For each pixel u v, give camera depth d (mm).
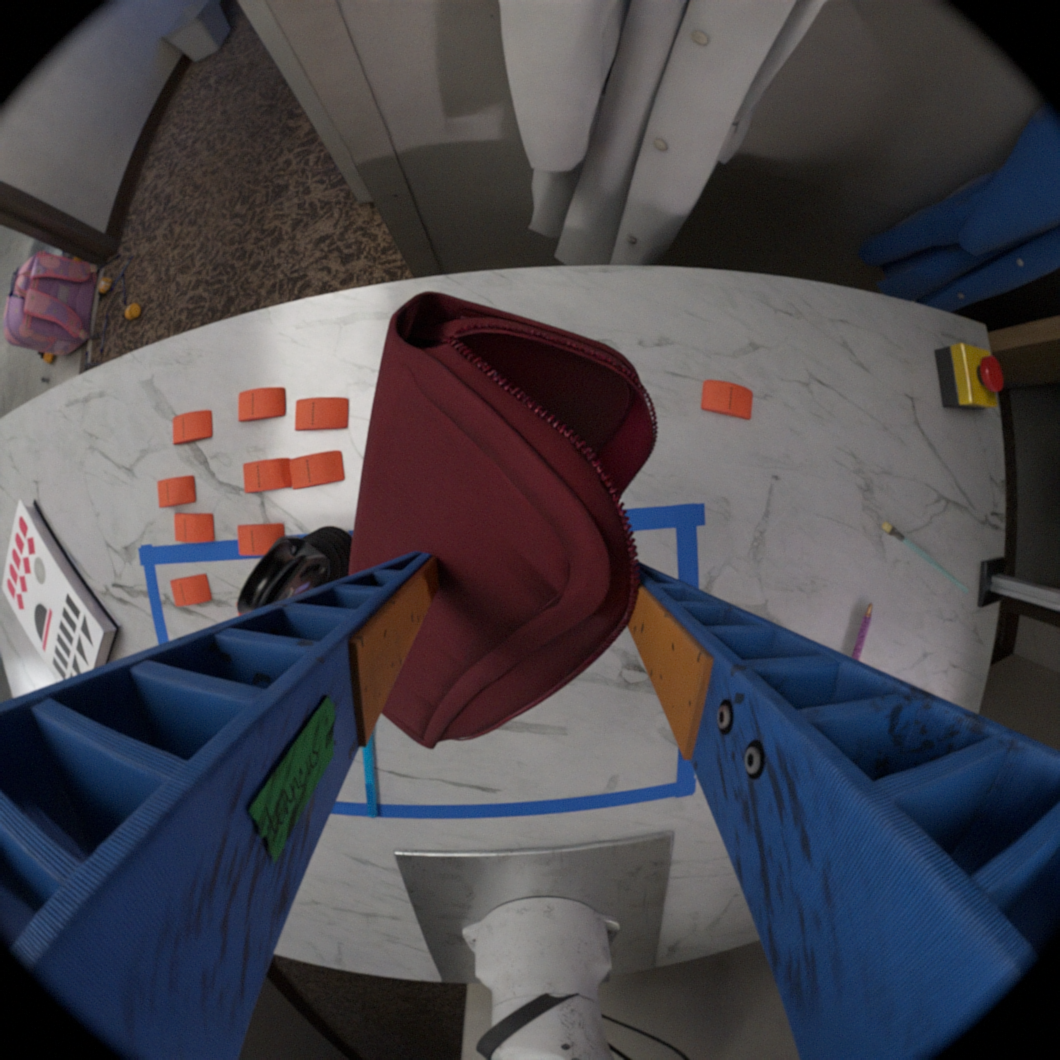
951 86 158
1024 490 1265
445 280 401
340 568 380
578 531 71
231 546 417
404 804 443
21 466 401
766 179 504
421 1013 1438
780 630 57
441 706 146
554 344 90
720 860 459
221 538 416
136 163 1045
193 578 408
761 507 423
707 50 193
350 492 415
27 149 381
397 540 106
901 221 515
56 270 866
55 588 381
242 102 1084
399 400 82
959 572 434
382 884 454
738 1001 432
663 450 417
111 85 612
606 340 408
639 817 449
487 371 78
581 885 447
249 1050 778
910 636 439
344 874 452
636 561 79
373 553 116
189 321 1170
